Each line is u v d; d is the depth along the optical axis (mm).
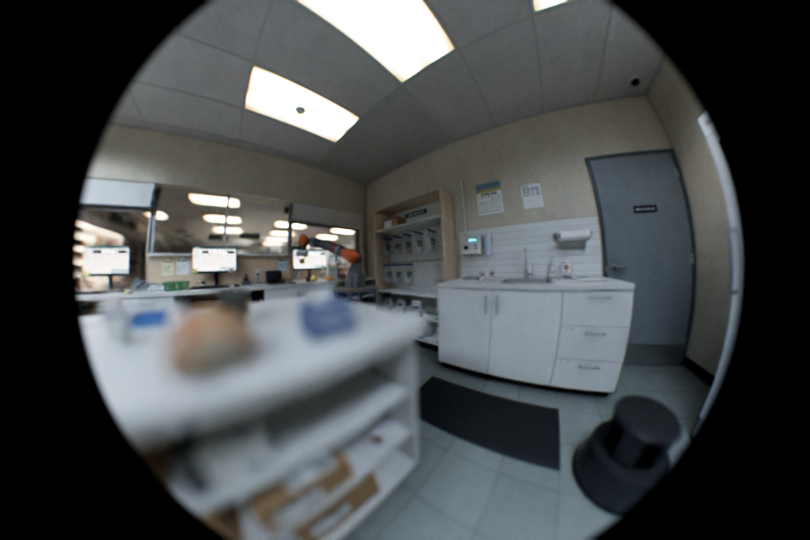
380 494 353
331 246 1852
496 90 1110
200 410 96
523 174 1504
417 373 1468
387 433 516
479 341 1277
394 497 384
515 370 1069
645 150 645
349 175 2816
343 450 414
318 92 1079
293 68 769
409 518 289
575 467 317
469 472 484
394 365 582
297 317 522
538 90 985
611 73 497
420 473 509
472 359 1307
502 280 1440
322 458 302
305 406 403
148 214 1846
